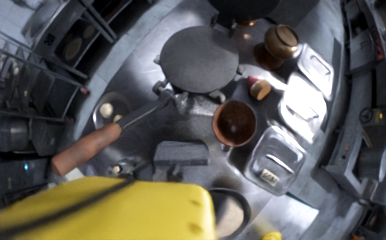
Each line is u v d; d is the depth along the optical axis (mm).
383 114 507
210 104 419
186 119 417
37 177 1002
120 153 412
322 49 1316
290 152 340
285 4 926
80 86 1161
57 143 1279
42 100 824
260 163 340
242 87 422
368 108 712
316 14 1379
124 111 421
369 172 563
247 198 391
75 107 1310
